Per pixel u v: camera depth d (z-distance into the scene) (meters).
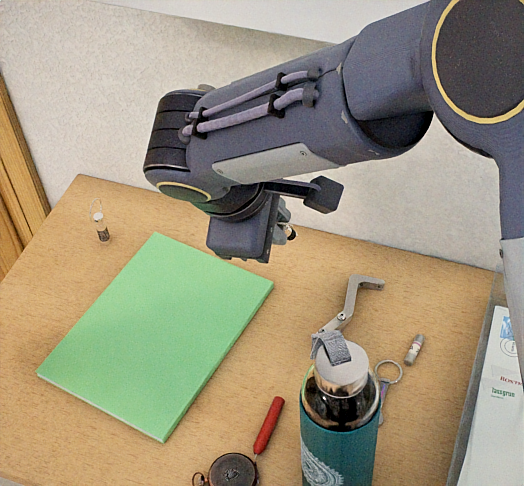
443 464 0.806
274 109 0.473
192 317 0.924
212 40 0.850
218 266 0.970
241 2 0.671
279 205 0.797
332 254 0.986
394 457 0.813
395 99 0.409
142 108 0.965
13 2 0.910
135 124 0.991
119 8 0.862
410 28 0.399
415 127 0.468
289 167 0.513
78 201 1.065
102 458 0.828
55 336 0.929
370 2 0.629
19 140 1.077
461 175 0.869
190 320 0.921
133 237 1.020
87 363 0.891
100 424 0.854
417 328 0.911
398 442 0.823
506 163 0.355
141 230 1.027
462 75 0.356
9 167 1.129
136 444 0.837
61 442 0.842
